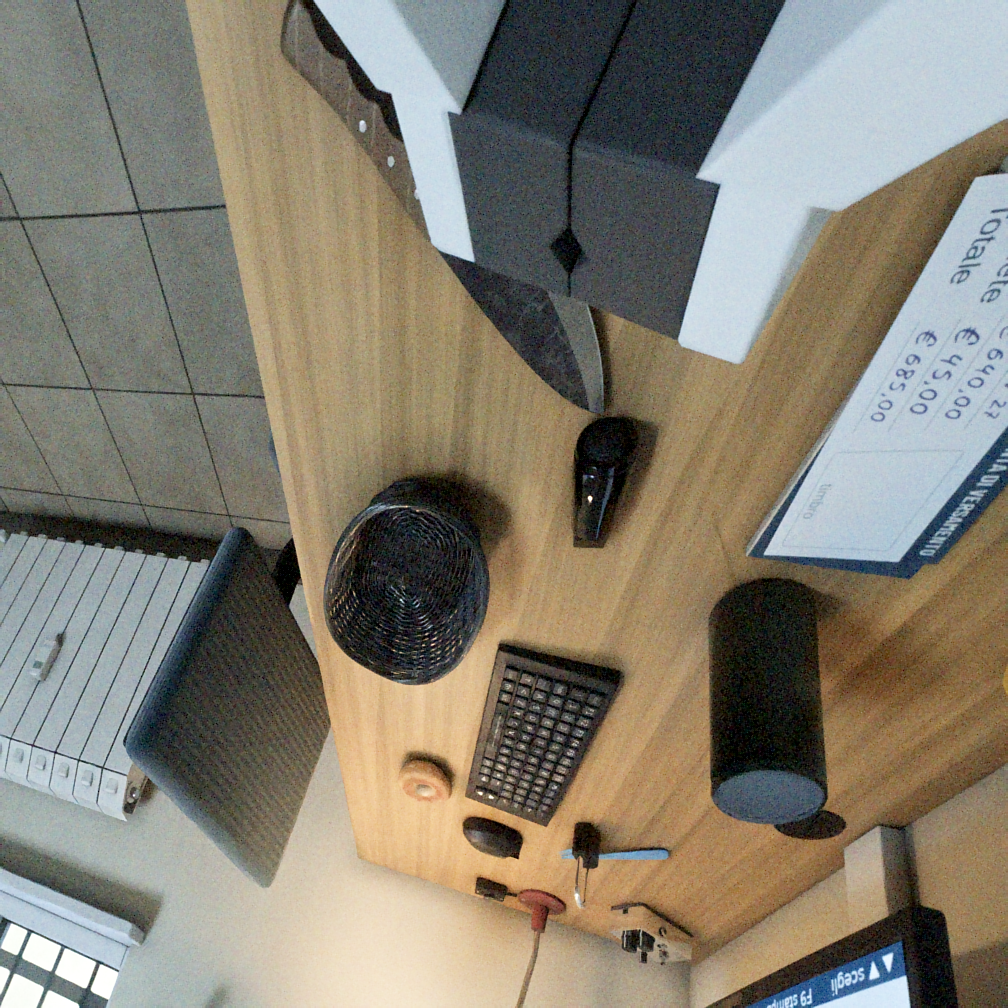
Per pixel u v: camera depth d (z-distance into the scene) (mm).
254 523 1766
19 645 1712
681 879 900
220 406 1494
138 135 1110
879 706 547
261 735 990
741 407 406
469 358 444
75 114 1125
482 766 839
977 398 358
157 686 820
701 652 570
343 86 340
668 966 1151
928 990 401
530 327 403
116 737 1520
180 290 1302
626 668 620
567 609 589
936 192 312
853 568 452
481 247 52
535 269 50
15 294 1467
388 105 346
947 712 529
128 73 1047
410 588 641
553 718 698
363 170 382
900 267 335
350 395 501
